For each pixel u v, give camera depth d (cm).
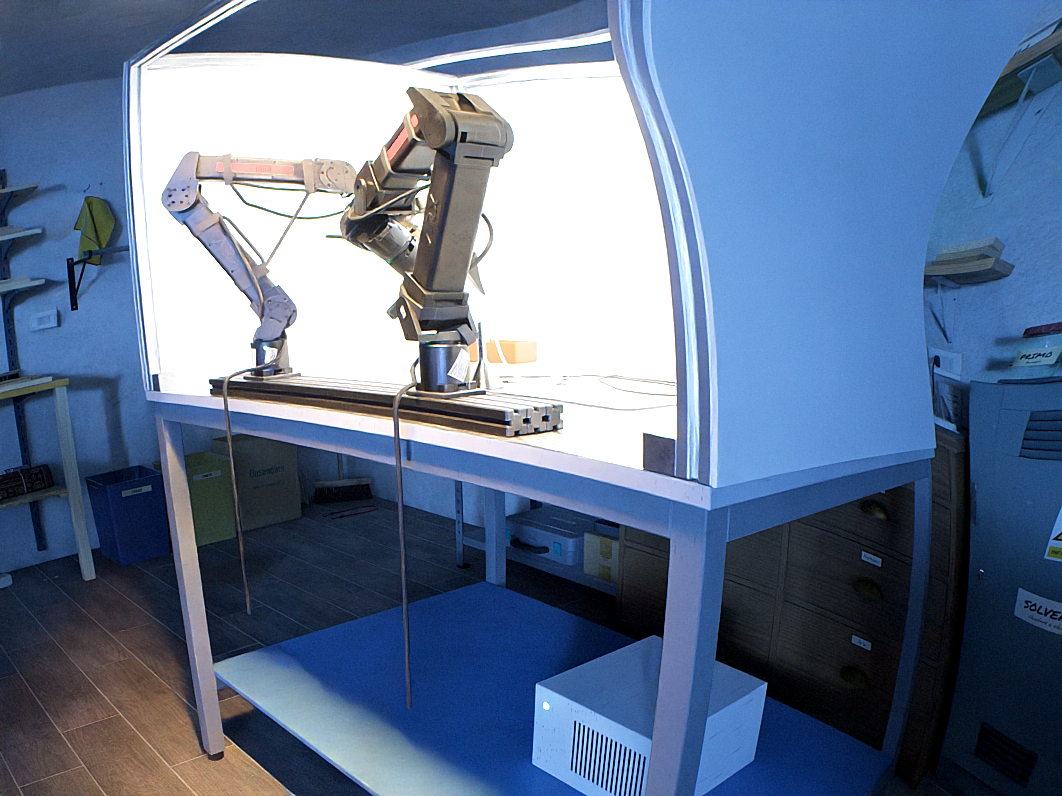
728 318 58.2
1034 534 109.3
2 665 267.1
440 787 143.8
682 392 63.3
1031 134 117.8
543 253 178.3
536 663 183.8
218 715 198.7
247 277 122.4
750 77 50.8
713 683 134.8
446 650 193.5
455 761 150.8
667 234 56.9
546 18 195.8
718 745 129.8
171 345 165.6
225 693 235.3
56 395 303.6
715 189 52.9
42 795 194.2
